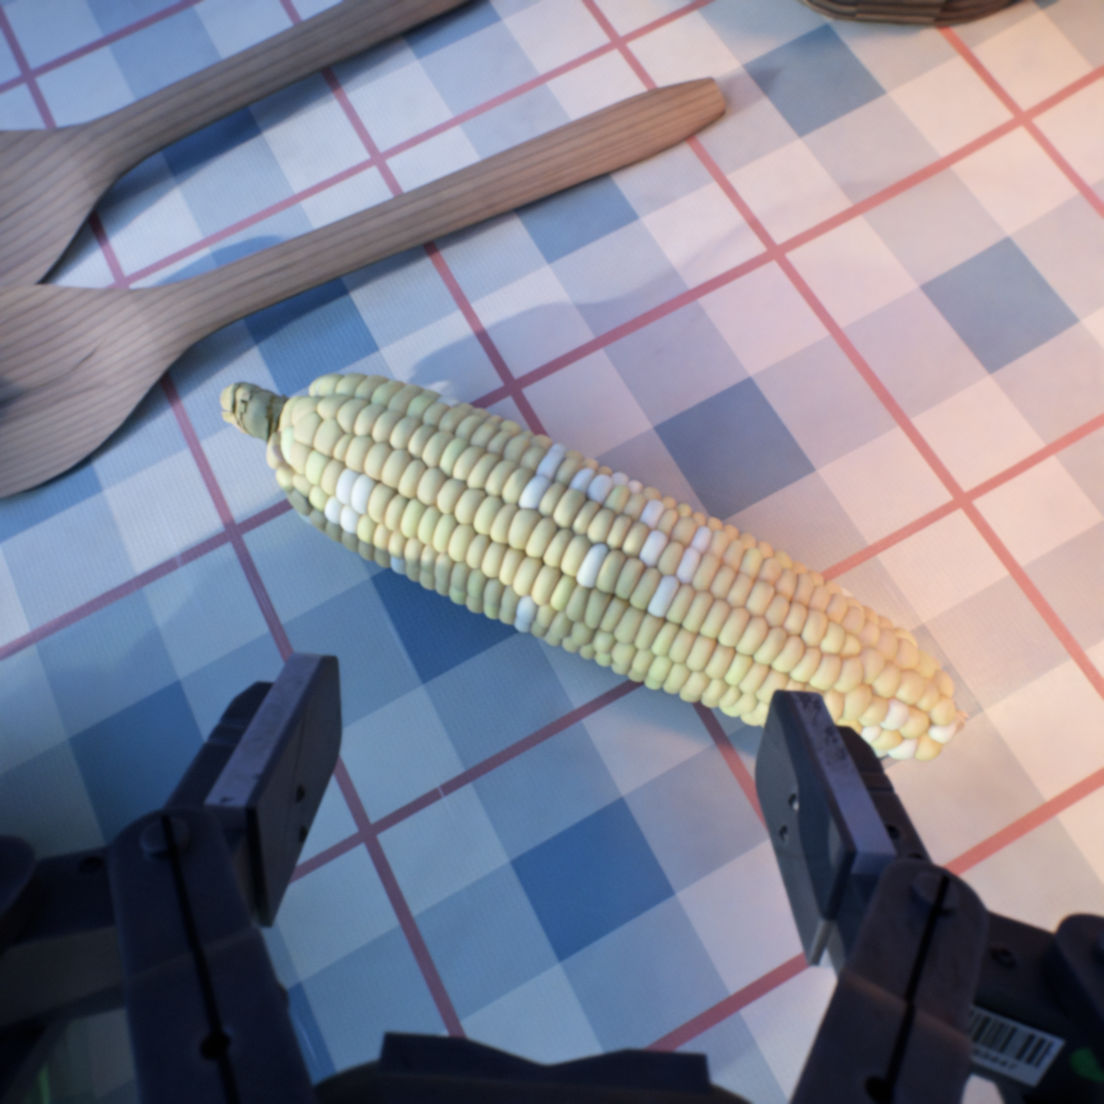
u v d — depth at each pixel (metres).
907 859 0.096
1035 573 0.210
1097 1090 0.087
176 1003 0.068
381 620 0.217
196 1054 0.065
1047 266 0.234
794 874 0.116
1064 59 0.253
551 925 0.194
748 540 0.182
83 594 0.223
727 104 0.256
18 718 0.215
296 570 0.222
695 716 0.205
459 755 0.206
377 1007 0.191
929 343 0.230
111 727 0.213
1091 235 0.236
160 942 0.079
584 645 0.182
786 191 0.246
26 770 0.211
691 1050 0.185
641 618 0.173
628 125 0.246
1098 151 0.244
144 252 0.253
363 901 0.198
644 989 0.189
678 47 0.263
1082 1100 0.088
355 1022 0.191
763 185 0.247
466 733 0.207
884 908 0.090
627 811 0.200
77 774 0.210
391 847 0.201
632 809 0.200
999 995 0.087
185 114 0.251
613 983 0.190
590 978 0.190
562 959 0.192
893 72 0.256
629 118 0.246
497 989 0.191
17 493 0.231
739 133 0.253
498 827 0.201
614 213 0.247
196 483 0.231
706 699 0.179
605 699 0.208
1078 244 0.235
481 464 0.178
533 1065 0.073
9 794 0.210
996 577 0.211
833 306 0.234
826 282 0.237
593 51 0.264
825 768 0.112
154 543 0.226
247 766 0.104
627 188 0.249
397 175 0.256
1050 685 0.202
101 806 0.207
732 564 0.174
